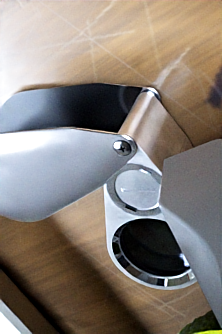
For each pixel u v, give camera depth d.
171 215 0.097
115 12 0.178
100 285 0.244
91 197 0.221
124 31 0.181
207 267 0.093
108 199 0.184
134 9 0.176
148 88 0.186
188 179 0.108
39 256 0.247
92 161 0.175
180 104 0.188
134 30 0.179
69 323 0.265
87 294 0.250
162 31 0.177
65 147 0.175
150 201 0.180
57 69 0.196
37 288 0.259
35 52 0.195
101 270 0.239
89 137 0.171
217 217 0.088
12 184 0.190
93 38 0.185
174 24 0.174
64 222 0.232
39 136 0.176
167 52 0.180
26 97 0.203
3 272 0.256
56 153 0.178
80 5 0.181
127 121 0.174
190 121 0.190
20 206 0.195
